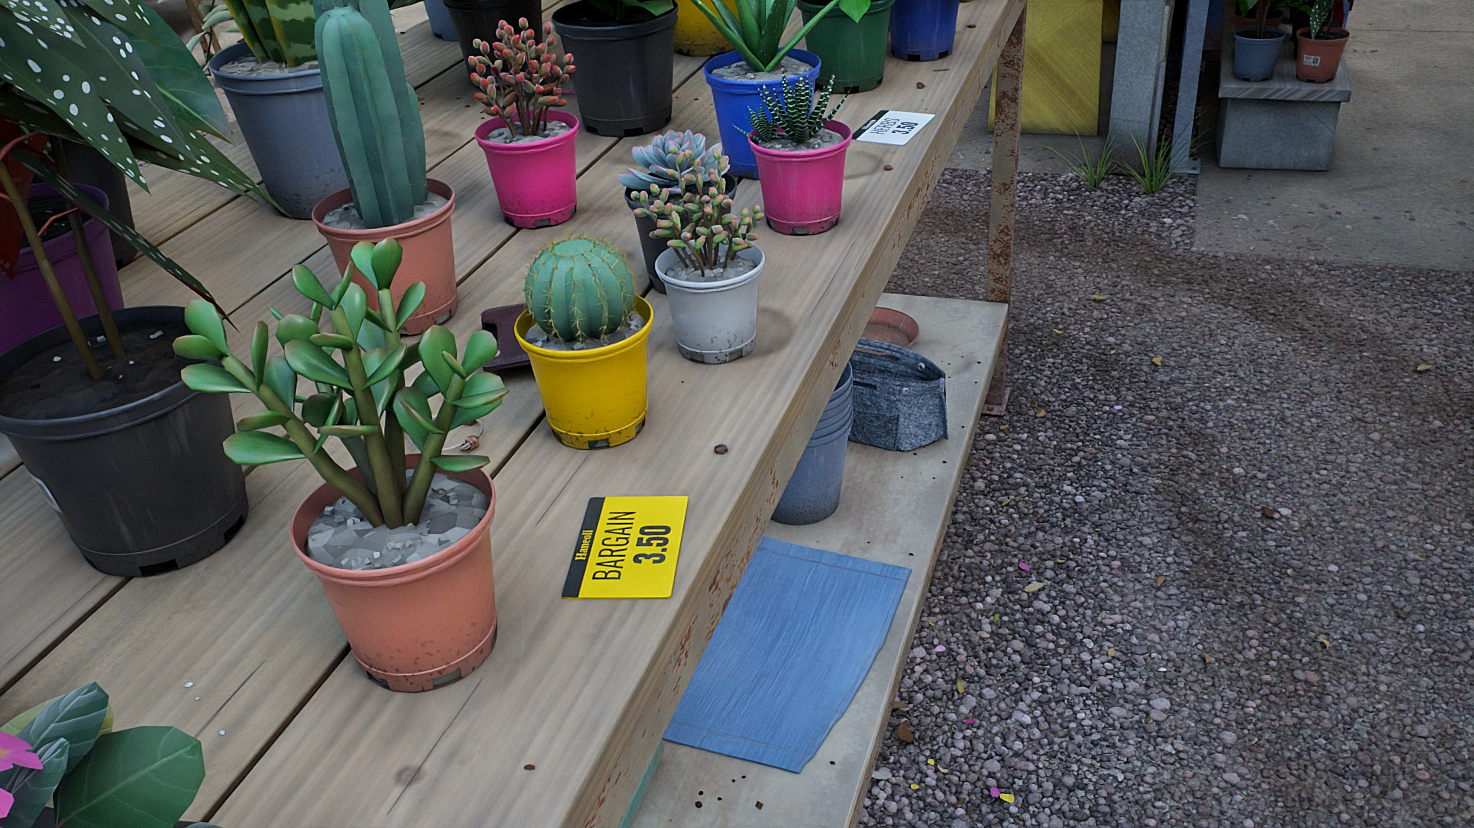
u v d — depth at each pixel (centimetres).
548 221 102.0
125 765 41.3
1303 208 273.2
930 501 157.7
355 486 54.0
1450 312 231.2
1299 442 199.1
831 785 120.1
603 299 68.7
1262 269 250.9
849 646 135.8
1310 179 286.4
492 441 75.0
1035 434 205.7
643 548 64.9
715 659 135.5
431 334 50.3
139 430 60.8
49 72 53.1
